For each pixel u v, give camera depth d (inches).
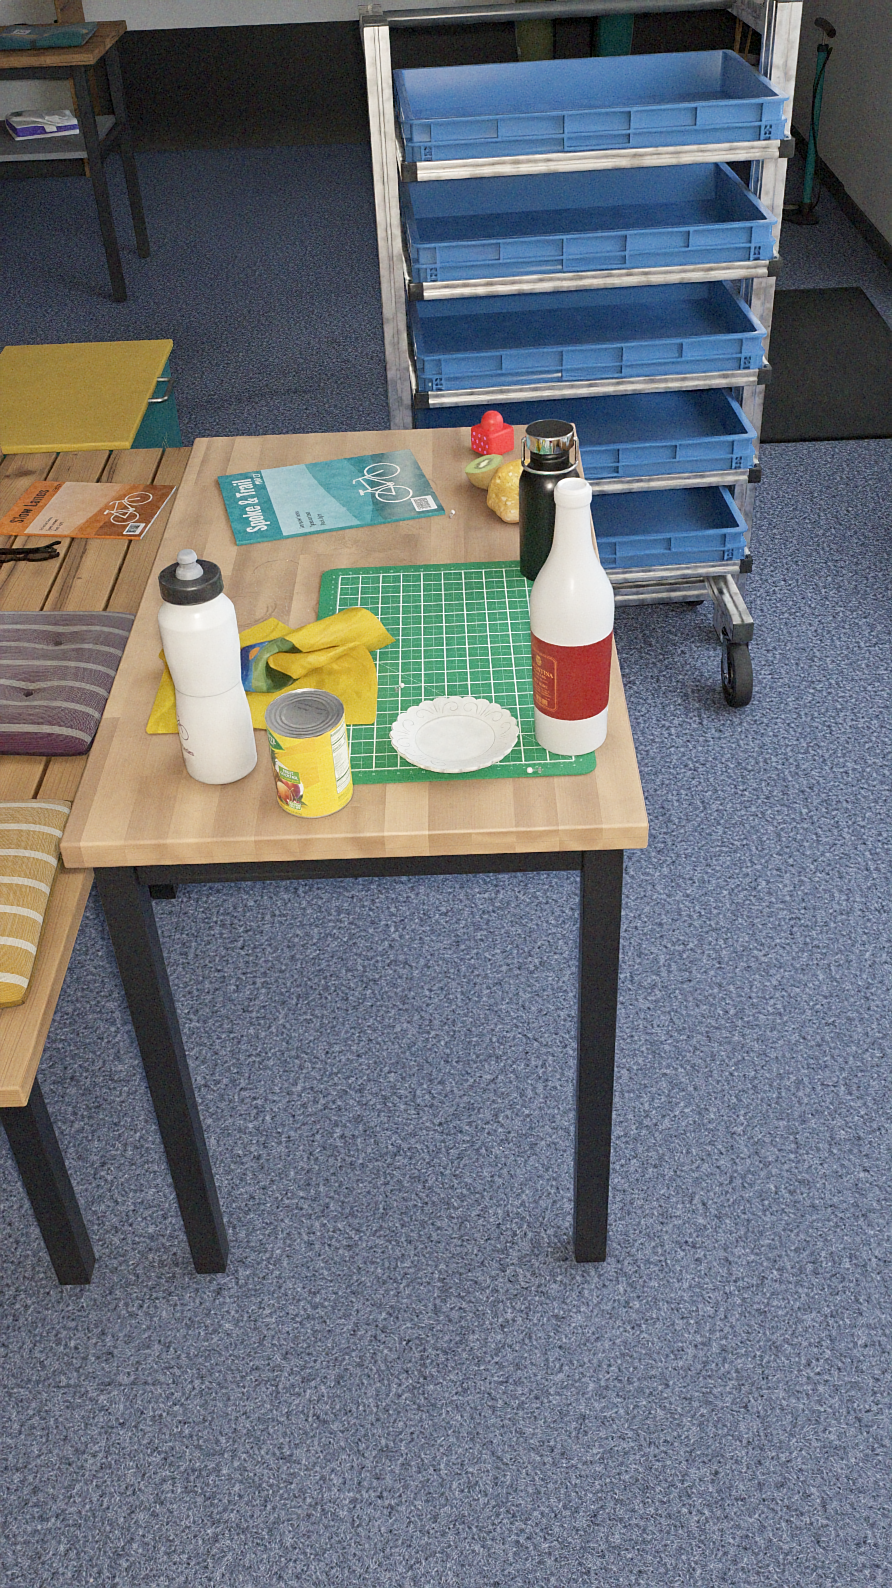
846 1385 66.15
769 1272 71.03
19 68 175.77
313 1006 86.86
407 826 53.90
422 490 76.48
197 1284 71.77
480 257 90.84
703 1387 66.35
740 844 97.46
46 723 77.66
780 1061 81.92
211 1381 67.56
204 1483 63.67
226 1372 67.90
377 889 95.23
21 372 125.91
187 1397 66.96
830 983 86.69
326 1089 81.59
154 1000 60.10
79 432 114.75
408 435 82.81
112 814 55.21
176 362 174.60
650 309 107.05
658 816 100.24
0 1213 75.67
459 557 70.72
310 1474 63.81
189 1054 84.14
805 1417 65.01
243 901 94.80
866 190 202.04
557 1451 64.20
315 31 248.46
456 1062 82.83
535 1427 65.13
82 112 178.70
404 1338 68.94
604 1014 60.81
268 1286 71.52
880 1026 83.75
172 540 73.41
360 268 201.09
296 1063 83.25
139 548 97.51
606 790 55.19
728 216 100.49
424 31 248.58
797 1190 74.84
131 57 250.76
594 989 59.88
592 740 56.53
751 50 250.76
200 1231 69.96
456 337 103.93
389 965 89.43
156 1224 74.73
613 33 225.35
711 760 105.25
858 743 106.22
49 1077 83.14
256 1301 70.87
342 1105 80.61
